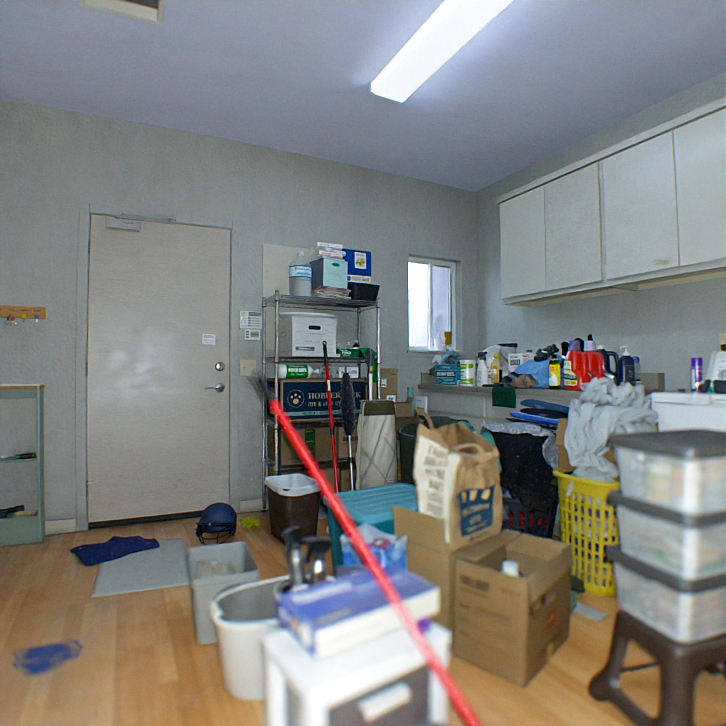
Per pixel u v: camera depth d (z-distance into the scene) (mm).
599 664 1531
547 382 2874
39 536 2629
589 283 2899
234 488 3295
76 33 2167
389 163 3737
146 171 3067
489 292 4172
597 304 3187
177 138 3157
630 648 1614
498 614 1494
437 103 2863
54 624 1762
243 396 3344
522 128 3149
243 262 3357
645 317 2874
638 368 2915
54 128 2818
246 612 1590
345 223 3726
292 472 3103
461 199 4258
